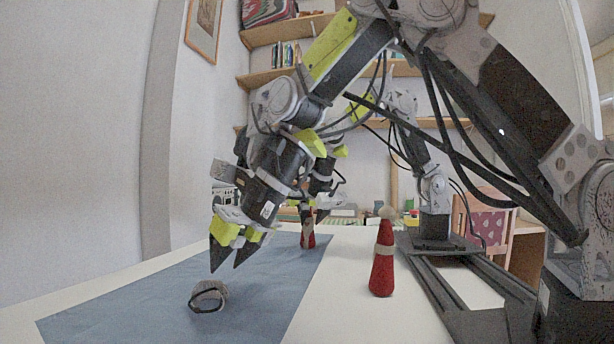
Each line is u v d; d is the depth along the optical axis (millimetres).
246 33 1961
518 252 1160
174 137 925
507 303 175
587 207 75
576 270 91
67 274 558
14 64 352
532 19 910
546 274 116
